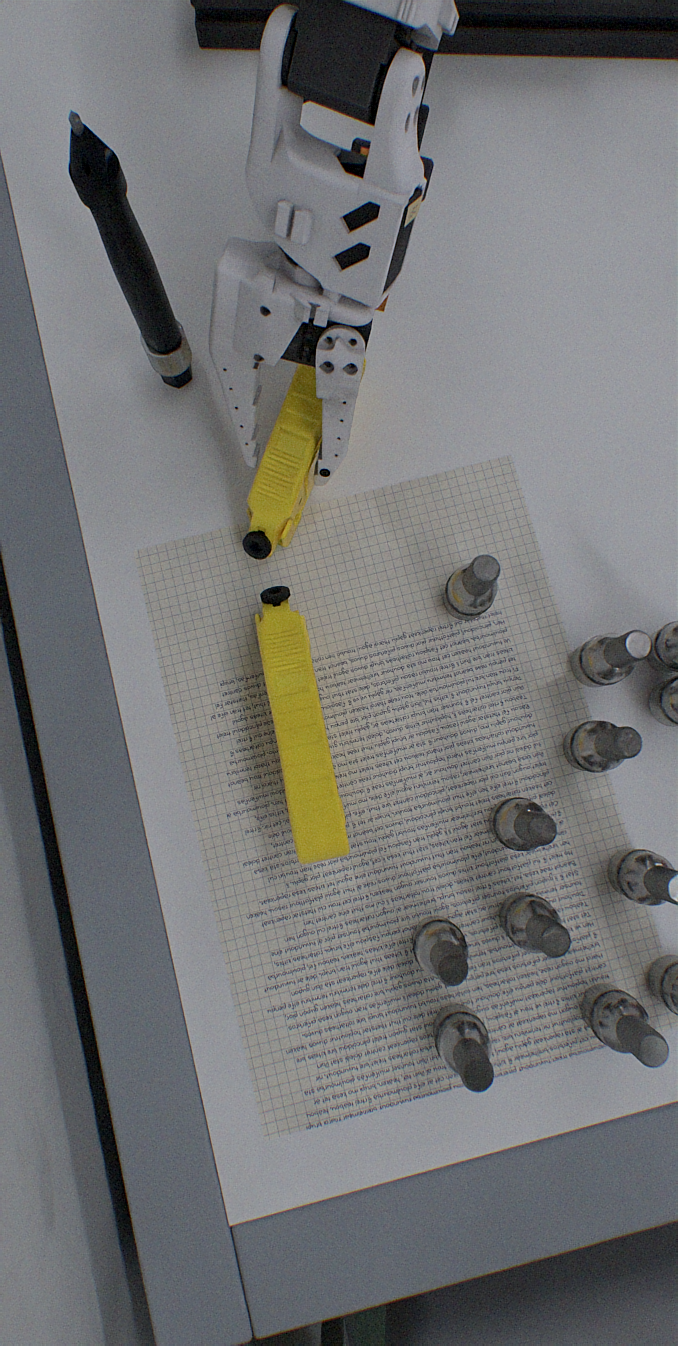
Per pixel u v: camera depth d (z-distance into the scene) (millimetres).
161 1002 366
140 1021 365
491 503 401
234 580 397
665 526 399
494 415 409
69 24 448
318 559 398
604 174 429
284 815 378
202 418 410
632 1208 351
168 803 380
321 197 269
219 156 434
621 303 418
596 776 380
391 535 399
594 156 431
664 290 418
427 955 338
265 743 384
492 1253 349
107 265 425
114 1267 392
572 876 373
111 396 413
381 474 405
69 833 379
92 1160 397
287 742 340
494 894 372
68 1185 365
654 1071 359
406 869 374
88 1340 348
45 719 387
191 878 375
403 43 247
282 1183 354
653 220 425
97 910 373
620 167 430
